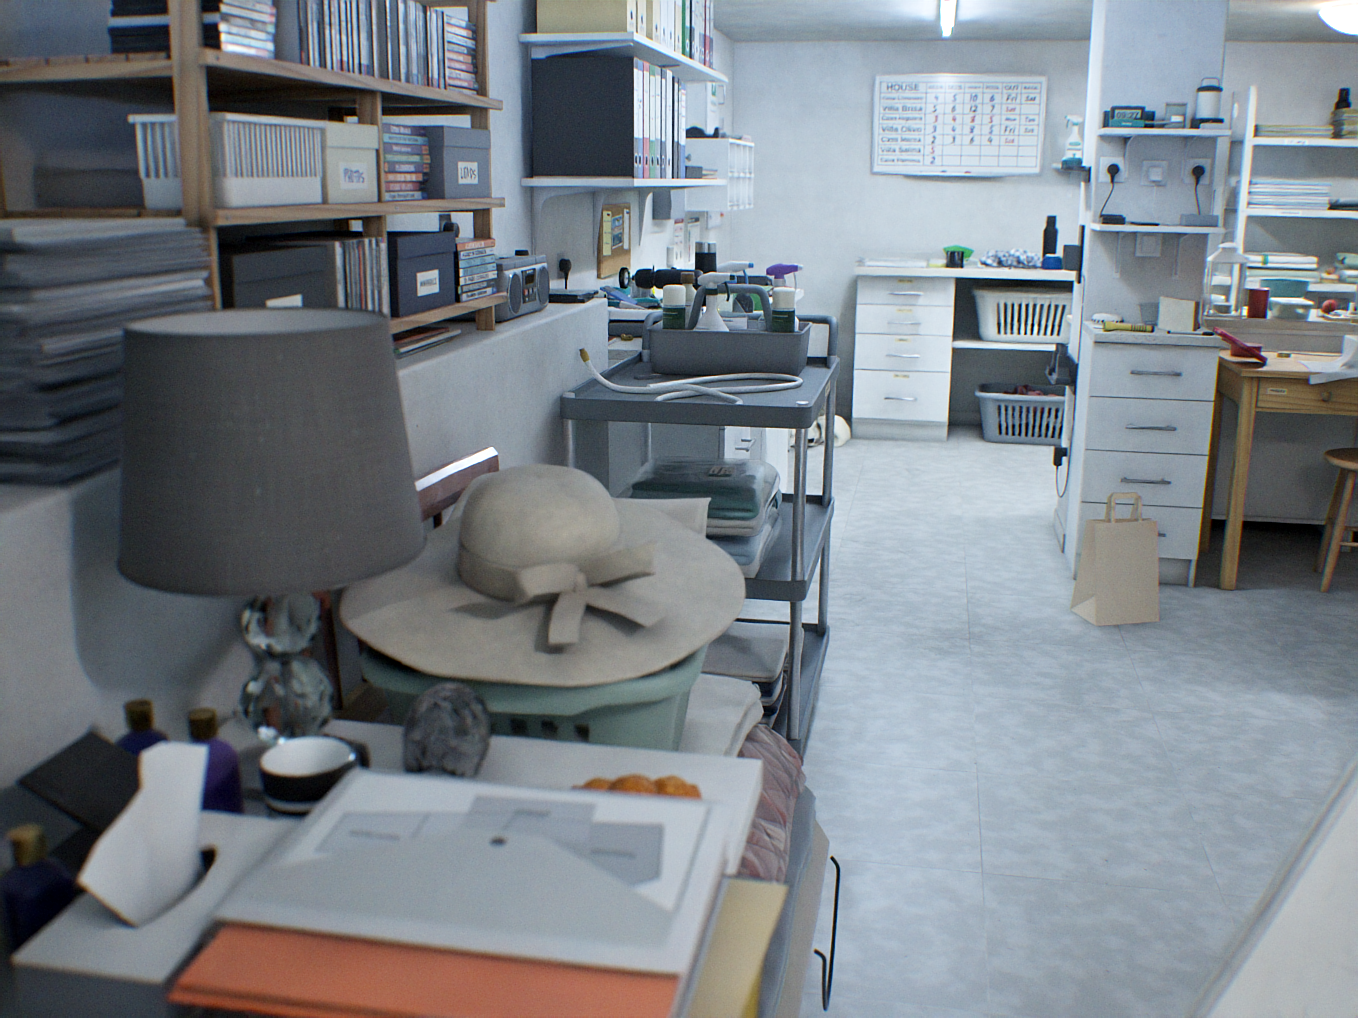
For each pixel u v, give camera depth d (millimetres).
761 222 7103
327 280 1748
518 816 1015
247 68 1466
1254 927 1089
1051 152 6715
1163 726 3192
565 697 1382
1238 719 3232
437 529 1757
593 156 3474
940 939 2289
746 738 2076
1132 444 4205
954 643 3770
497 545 1473
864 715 3260
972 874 2507
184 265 1353
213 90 1921
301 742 1175
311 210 1642
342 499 1135
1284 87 6412
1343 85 6354
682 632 1457
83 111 1692
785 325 3037
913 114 6792
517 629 1438
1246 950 1079
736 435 3764
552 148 3490
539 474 1543
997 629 3889
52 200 1644
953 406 7144
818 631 3407
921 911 2378
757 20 5935
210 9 1405
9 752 1105
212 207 1450
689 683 1423
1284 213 6205
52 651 1157
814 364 3256
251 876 925
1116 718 3241
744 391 2835
